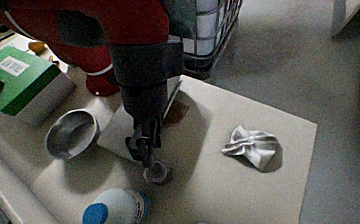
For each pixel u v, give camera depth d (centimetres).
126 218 25.7
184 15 113.2
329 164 116.1
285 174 38.7
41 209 39.4
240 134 43.9
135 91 21.6
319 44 178.6
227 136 45.4
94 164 46.0
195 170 41.8
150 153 26.4
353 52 166.9
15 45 85.5
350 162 114.9
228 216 35.8
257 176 39.2
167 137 47.5
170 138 47.3
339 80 151.4
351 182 108.5
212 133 46.5
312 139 42.0
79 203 41.0
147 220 37.3
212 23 119.5
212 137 45.8
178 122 49.6
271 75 164.3
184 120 49.7
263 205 36.0
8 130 56.3
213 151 43.8
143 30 16.3
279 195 36.6
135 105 21.5
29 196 41.2
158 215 37.6
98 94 58.2
